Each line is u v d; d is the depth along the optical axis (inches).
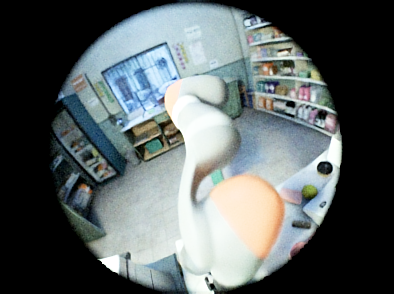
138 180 98.47
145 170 106.20
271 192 6.74
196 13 89.08
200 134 10.29
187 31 94.72
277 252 15.46
